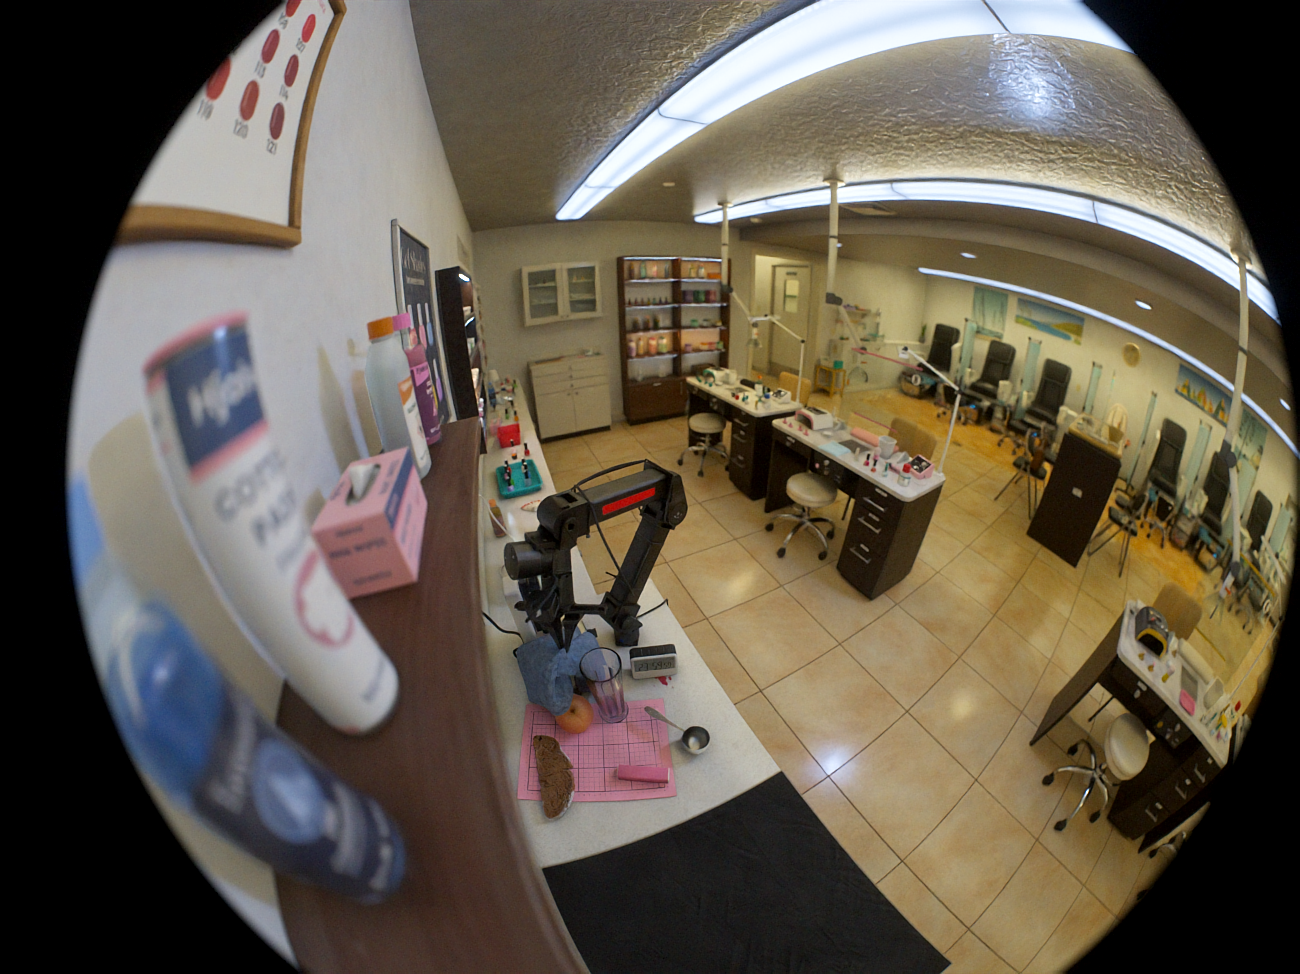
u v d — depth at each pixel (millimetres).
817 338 5573
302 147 126
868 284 5589
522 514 1459
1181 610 610
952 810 911
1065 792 695
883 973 156
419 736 139
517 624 719
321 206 224
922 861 754
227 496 67
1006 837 677
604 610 633
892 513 1788
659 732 655
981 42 229
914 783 1084
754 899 351
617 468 794
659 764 593
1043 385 4286
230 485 68
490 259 3205
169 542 58
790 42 479
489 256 3185
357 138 256
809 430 2427
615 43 551
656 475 738
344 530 196
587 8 375
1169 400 2196
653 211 3176
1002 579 2092
